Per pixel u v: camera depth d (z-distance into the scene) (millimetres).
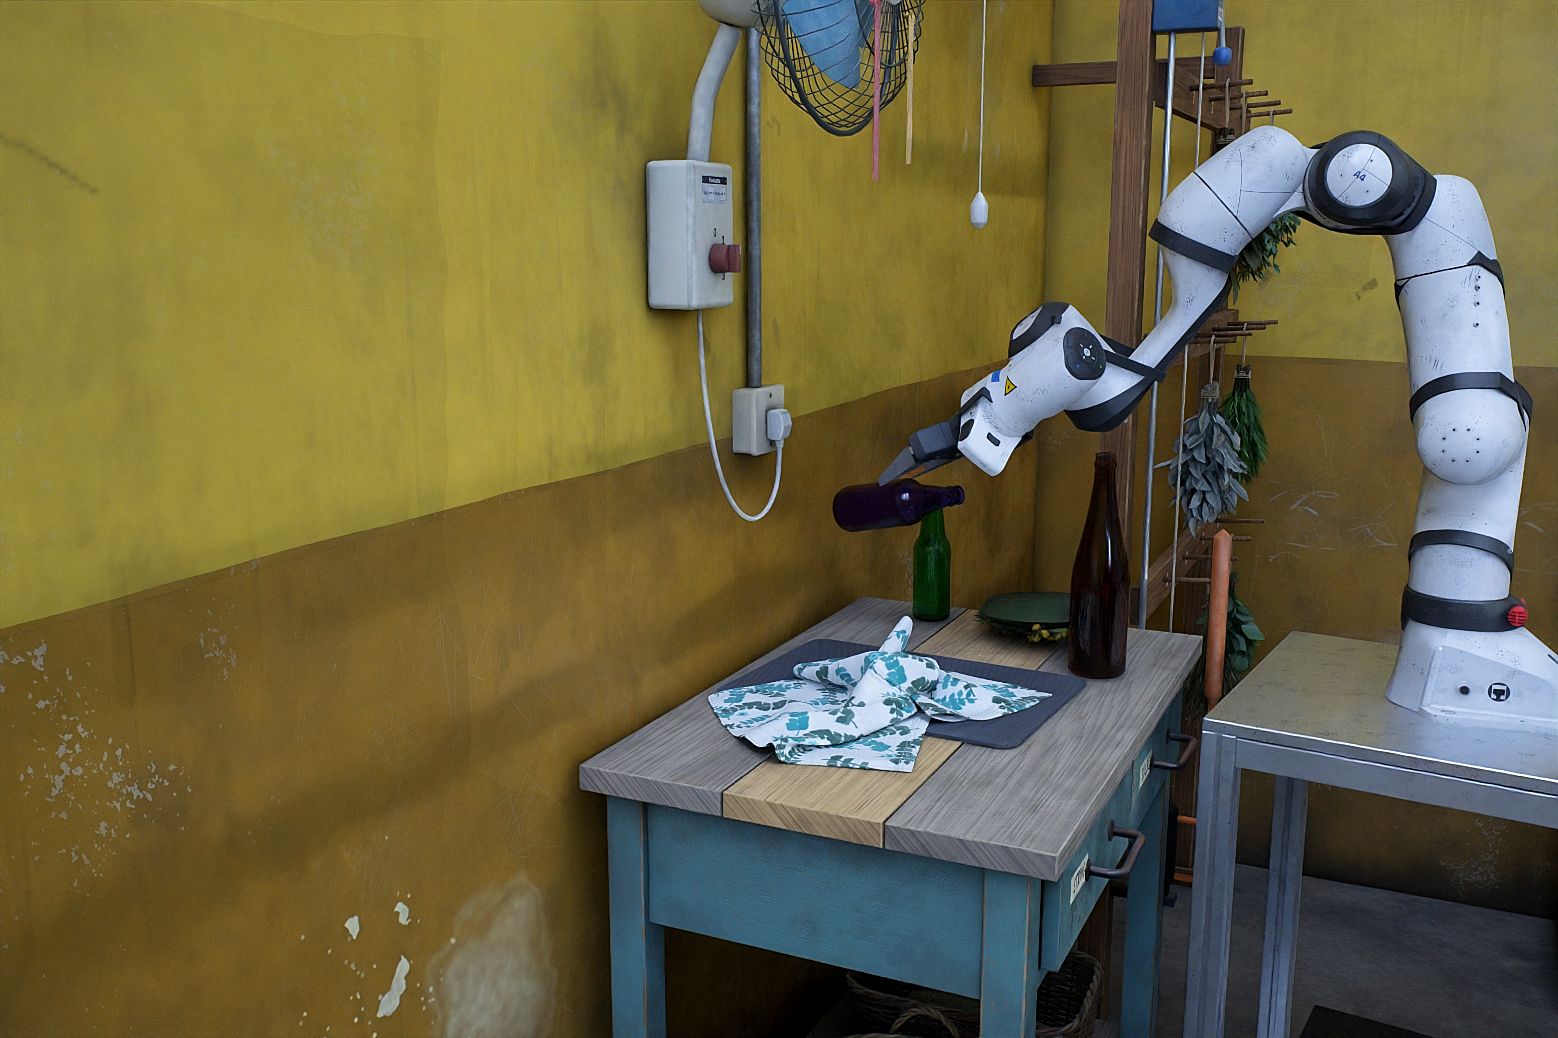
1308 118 2785
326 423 1140
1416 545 1689
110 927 990
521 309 1364
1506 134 2644
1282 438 2912
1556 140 2611
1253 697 1754
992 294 2732
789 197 1880
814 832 1385
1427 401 1620
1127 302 2016
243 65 1033
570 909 1535
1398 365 2793
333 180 1124
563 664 1482
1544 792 1493
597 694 1548
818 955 1444
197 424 1022
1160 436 3019
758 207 1758
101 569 959
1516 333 2694
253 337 1063
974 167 2569
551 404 1423
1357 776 1595
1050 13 2932
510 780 1413
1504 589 1671
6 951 918
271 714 1112
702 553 1742
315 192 1107
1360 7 2711
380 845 1243
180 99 985
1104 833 1526
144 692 1000
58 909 951
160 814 1022
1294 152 1665
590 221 1458
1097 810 1422
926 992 2096
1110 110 2945
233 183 1033
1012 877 1324
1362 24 2715
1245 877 3039
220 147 1020
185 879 1048
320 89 1103
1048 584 3185
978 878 1350
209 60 1005
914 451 1827
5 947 917
